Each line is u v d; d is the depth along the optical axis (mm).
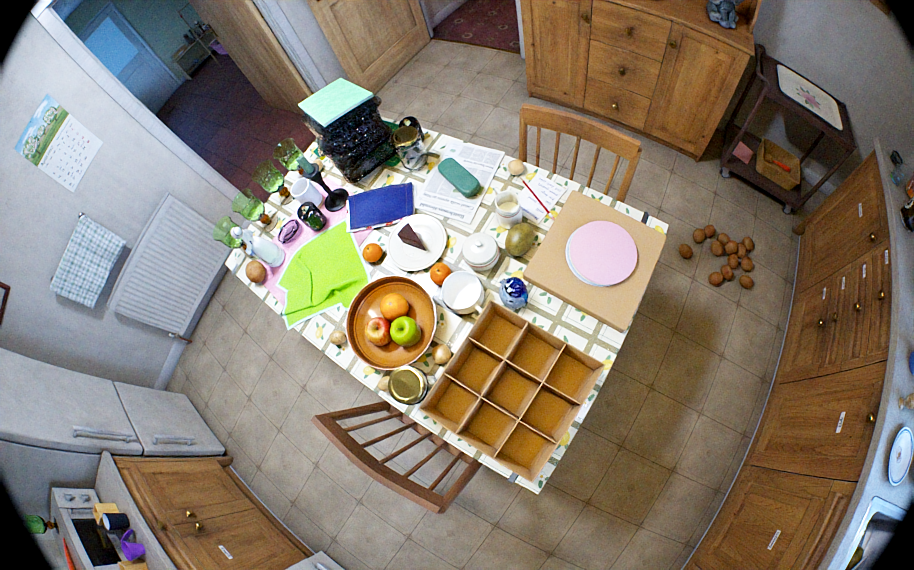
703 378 1353
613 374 1459
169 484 1022
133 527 657
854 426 530
